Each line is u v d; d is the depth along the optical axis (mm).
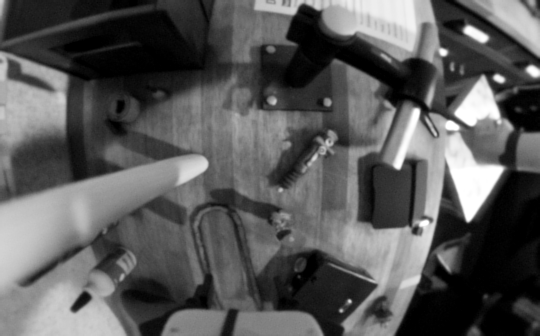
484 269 1690
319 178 279
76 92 212
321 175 279
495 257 1694
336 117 266
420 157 294
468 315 1874
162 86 233
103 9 179
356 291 275
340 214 293
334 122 267
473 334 730
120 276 218
